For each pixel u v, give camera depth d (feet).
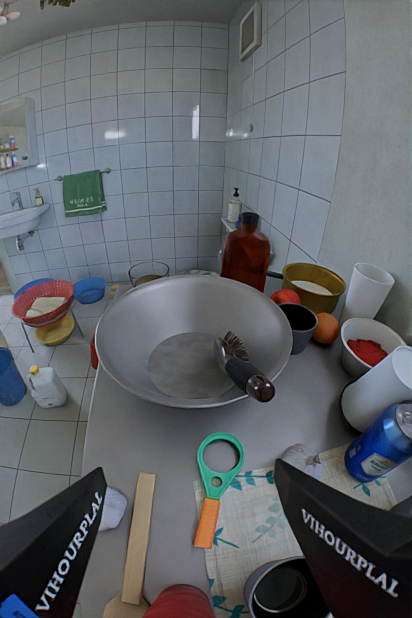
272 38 1.895
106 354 0.991
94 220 5.920
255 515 0.717
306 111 1.912
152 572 0.532
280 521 0.688
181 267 7.210
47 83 3.373
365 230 1.591
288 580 0.478
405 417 0.617
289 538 0.628
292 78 1.911
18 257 6.055
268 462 0.901
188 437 1.001
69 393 4.033
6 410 3.525
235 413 1.104
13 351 4.754
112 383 1.222
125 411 1.092
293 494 0.202
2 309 6.079
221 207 6.244
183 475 0.859
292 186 2.596
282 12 1.397
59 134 4.327
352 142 1.461
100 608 0.377
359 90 1.141
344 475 0.807
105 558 0.552
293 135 2.298
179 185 5.730
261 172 3.417
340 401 1.028
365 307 1.377
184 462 0.906
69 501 0.169
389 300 1.440
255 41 2.187
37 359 4.631
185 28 3.079
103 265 6.772
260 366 1.117
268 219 3.442
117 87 3.905
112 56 3.333
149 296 1.432
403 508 0.525
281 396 1.177
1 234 4.479
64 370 4.459
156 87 4.071
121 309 1.283
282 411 1.106
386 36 0.591
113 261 6.751
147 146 4.988
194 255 7.029
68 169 4.943
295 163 2.415
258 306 1.355
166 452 0.939
